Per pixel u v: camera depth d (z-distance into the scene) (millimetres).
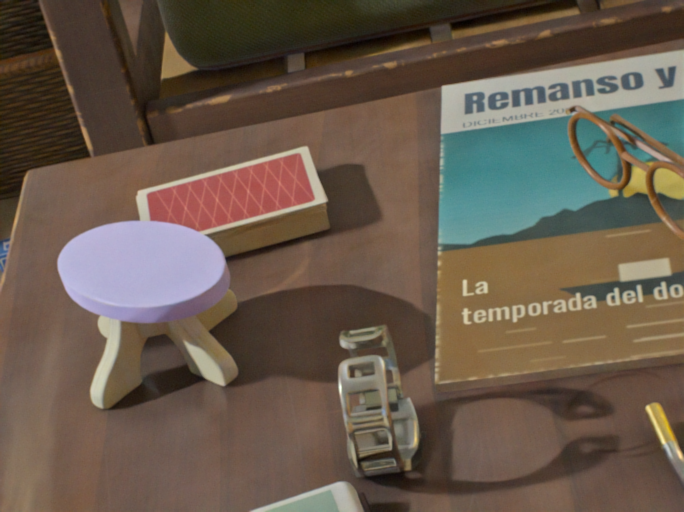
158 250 792
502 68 1329
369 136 957
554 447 709
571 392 736
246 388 785
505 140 914
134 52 1354
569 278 797
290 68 1986
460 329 781
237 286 857
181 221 886
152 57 1516
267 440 750
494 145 912
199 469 743
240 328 826
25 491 755
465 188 881
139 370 801
